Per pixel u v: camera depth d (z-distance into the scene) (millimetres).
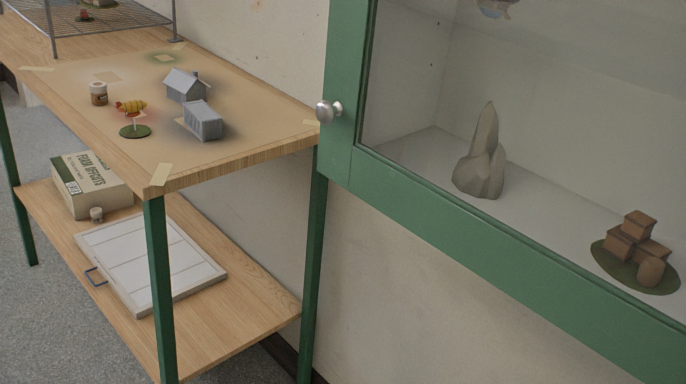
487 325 1057
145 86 1262
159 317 1079
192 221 1751
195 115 1059
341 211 1289
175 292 1447
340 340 1447
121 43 1493
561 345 946
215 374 1663
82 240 1589
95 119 1100
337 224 1315
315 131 1151
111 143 1026
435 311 1152
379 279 1257
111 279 1464
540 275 602
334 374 1516
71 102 1155
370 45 701
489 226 634
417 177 701
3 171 2483
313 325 1469
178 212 1785
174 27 1530
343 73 741
